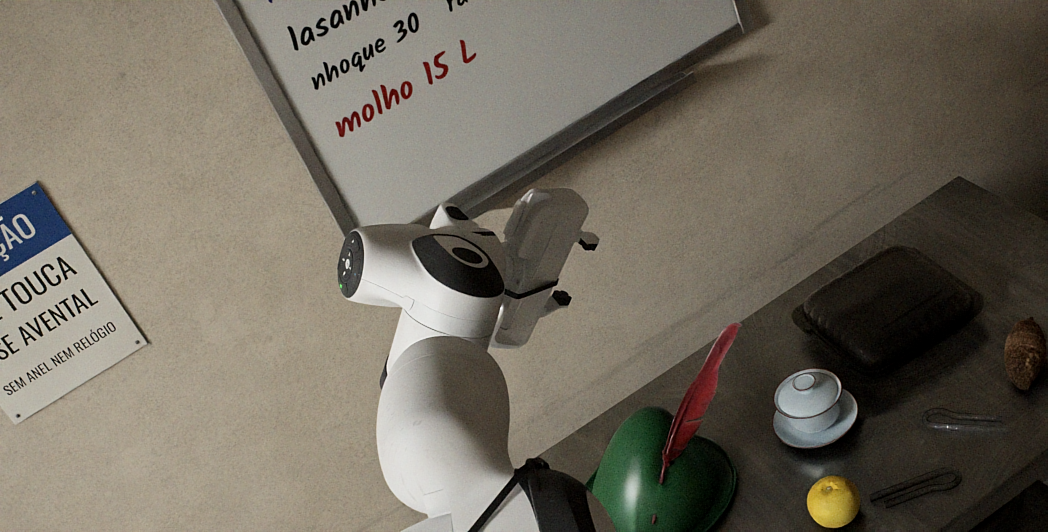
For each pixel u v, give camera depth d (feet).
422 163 6.196
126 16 5.376
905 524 5.659
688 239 7.103
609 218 6.826
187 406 6.216
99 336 5.873
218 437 6.355
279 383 6.381
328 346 6.416
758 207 7.224
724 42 6.630
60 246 5.631
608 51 6.383
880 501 5.805
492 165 6.362
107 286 5.796
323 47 5.759
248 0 5.533
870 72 7.183
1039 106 7.857
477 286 4.327
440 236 4.507
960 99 7.553
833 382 6.157
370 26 5.813
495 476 3.351
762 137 7.042
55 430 5.973
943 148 7.649
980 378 6.139
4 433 5.870
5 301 5.621
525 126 6.353
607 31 6.336
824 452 6.146
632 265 7.012
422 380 3.485
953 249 6.891
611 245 6.900
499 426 3.471
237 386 6.289
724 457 6.341
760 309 7.087
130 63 5.460
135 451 6.192
